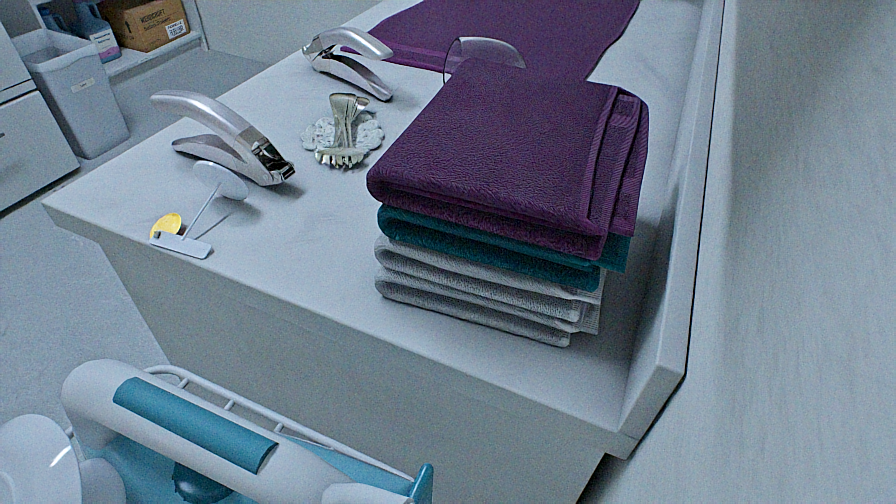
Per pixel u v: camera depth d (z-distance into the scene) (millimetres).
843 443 137
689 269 380
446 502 644
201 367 699
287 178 554
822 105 237
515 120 429
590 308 436
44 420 291
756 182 305
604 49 905
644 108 478
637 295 481
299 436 714
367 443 627
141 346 1467
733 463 203
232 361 638
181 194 560
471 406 466
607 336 444
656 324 361
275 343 553
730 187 368
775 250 235
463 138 402
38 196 1934
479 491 580
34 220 1835
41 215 1856
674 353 324
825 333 165
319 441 406
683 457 269
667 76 843
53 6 2462
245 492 244
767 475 172
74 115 1989
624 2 1096
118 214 531
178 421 255
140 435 262
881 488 117
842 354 151
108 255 586
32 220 1835
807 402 162
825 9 283
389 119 699
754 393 205
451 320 449
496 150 393
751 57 456
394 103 733
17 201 1860
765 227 261
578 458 448
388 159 375
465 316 444
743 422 207
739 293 267
